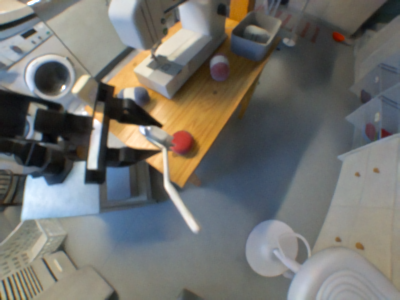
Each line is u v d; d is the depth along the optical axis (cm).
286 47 155.8
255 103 130.2
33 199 47.3
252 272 84.8
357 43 152.1
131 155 18.2
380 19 148.5
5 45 69.3
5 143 30.1
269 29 55.6
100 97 20.6
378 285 30.7
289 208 97.9
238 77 48.6
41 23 75.8
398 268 39.3
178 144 37.1
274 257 83.7
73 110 140.2
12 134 11.2
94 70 137.8
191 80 49.2
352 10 140.6
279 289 78.5
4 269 80.9
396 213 45.4
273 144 115.6
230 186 106.4
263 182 105.8
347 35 168.1
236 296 79.6
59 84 121.0
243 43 46.5
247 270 85.6
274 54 153.0
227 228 96.5
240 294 79.9
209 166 112.7
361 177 72.8
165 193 107.4
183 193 106.7
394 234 43.2
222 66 42.4
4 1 71.0
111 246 95.0
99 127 57.0
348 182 82.7
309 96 130.4
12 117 11.1
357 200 67.6
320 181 102.4
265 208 99.3
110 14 25.3
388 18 147.9
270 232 91.6
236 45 48.8
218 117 43.4
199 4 37.9
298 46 158.2
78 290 64.2
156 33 30.3
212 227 97.3
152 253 92.8
